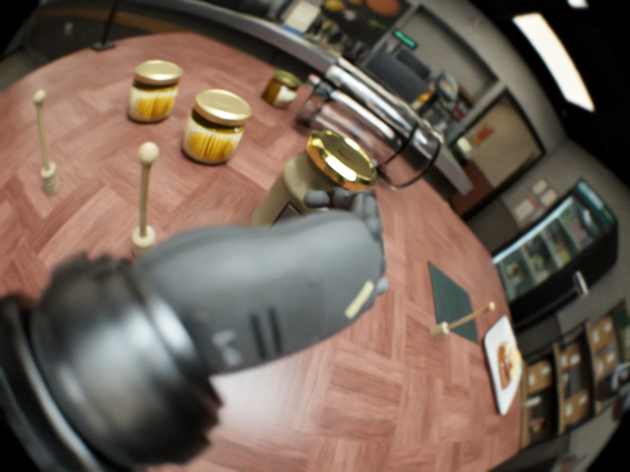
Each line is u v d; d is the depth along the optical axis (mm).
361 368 221
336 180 161
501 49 1541
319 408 173
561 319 1226
